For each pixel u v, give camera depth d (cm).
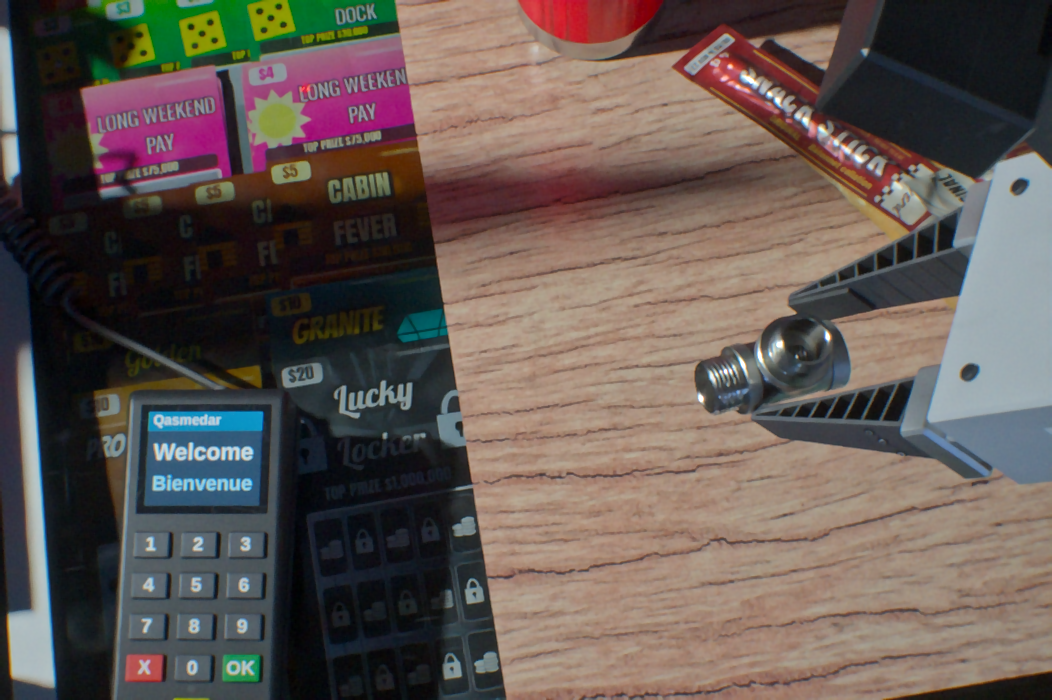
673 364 93.1
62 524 97.4
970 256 59.7
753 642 87.8
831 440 63.2
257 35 106.0
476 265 95.6
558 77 99.4
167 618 86.5
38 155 104.8
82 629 95.3
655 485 90.9
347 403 96.6
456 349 94.0
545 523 90.5
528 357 93.6
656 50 99.7
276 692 85.7
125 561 87.3
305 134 103.4
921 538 89.3
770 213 95.9
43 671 88.9
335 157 102.1
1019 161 57.9
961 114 43.0
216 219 101.2
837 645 87.6
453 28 100.8
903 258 62.9
